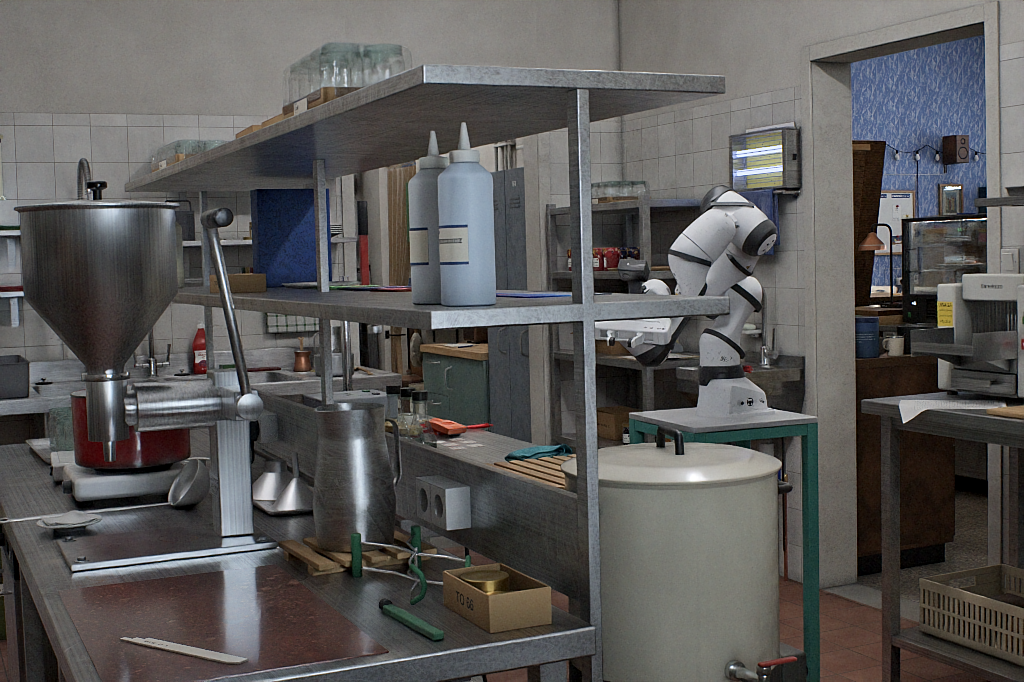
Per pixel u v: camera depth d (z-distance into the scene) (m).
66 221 2.071
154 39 5.529
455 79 1.620
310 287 3.080
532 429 6.525
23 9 5.301
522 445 3.371
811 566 3.588
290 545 2.146
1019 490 4.189
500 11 6.198
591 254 1.711
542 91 1.708
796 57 5.215
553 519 1.819
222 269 2.124
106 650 1.653
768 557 2.219
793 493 5.384
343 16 5.875
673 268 3.298
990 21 4.260
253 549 2.221
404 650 1.634
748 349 5.619
